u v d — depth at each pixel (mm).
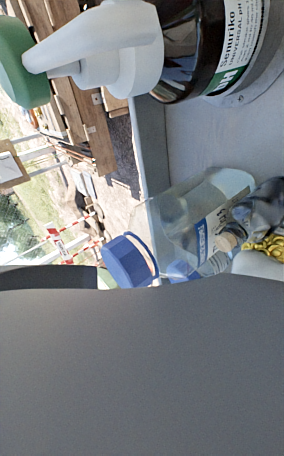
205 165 260
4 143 2577
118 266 161
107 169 1630
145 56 110
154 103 253
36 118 1532
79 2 1253
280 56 157
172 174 317
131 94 125
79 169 3006
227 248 157
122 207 2479
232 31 126
